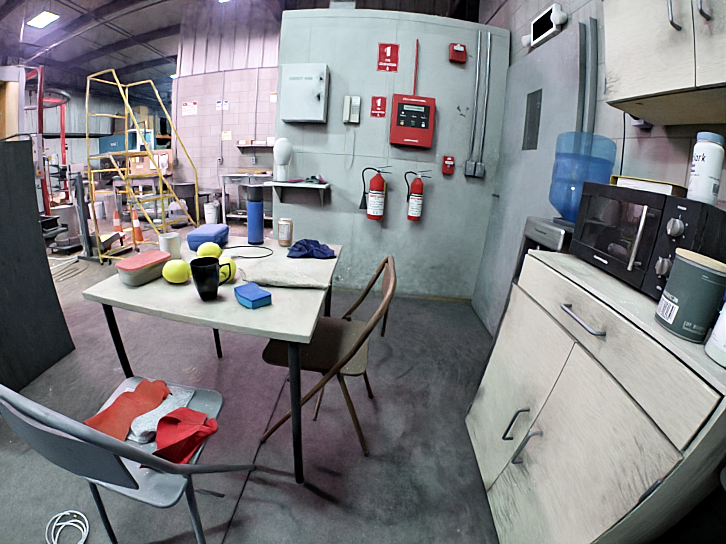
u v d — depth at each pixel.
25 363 0.976
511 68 1.695
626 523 0.277
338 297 2.450
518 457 0.676
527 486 0.587
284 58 2.041
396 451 1.053
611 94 0.624
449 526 0.725
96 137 7.204
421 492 0.866
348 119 2.104
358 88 2.076
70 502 0.567
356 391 1.400
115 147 6.404
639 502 0.249
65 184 4.771
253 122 4.653
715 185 0.318
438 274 2.511
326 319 1.224
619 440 0.350
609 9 0.521
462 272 2.480
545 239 1.006
